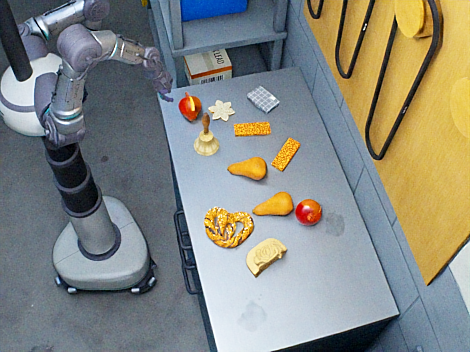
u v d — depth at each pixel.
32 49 1.425
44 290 2.373
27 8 3.356
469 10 0.878
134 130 2.850
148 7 3.137
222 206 1.641
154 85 1.451
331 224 1.619
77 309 2.334
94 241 2.075
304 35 1.833
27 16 3.315
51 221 2.557
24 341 2.244
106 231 2.080
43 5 3.371
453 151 1.034
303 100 1.866
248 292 1.502
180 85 2.084
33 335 2.261
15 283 2.383
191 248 1.697
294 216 1.630
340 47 1.502
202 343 2.276
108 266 2.168
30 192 2.637
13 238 2.502
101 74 3.053
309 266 1.546
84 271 2.153
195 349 2.261
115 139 2.817
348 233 1.604
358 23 1.347
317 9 1.612
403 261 1.406
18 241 2.495
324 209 1.645
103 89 2.995
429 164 1.142
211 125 1.799
